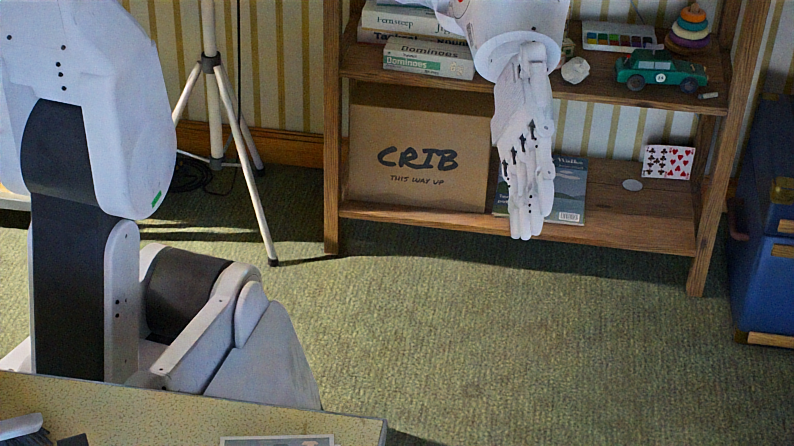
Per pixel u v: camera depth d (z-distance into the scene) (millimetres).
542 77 987
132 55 1491
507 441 2388
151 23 3004
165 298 2038
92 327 1664
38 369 1720
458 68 2540
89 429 1355
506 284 2793
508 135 1073
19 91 1540
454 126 2669
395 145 2717
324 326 2652
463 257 2872
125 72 1479
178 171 3088
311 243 2898
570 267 2853
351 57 2618
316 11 2917
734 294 2718
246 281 2057
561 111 2978
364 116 2685
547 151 1018
